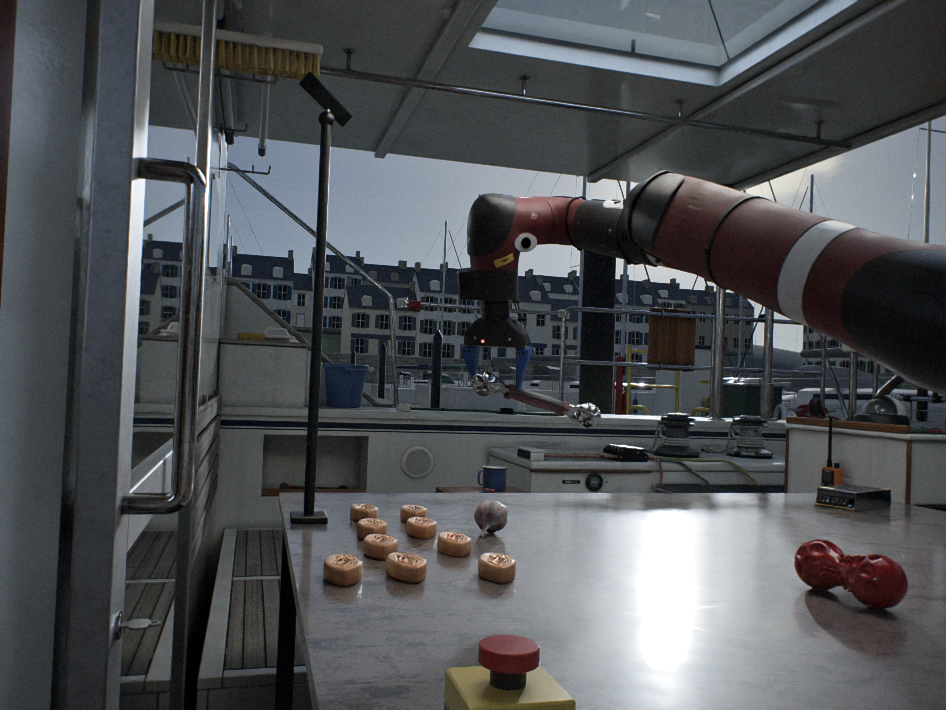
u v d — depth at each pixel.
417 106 3.043
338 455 3.634
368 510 1.352
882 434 2.206
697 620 0.852
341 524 1.325
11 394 0.616
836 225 0.757
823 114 2.954
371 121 3.242
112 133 0.615
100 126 0.613
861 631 0.836
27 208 0.621
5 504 0.614
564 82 2.743
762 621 0.858
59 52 0.628
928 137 4.022
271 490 3.304
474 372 1.418
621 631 0.803
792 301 0.766
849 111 2.912
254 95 2.994
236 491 3.261
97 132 0.612
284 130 3.408
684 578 1.041
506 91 2.849
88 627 0.606
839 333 0.732
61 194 0.627
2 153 0.652
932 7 2.117
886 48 2.376
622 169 3.804
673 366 4.238
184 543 1.452
